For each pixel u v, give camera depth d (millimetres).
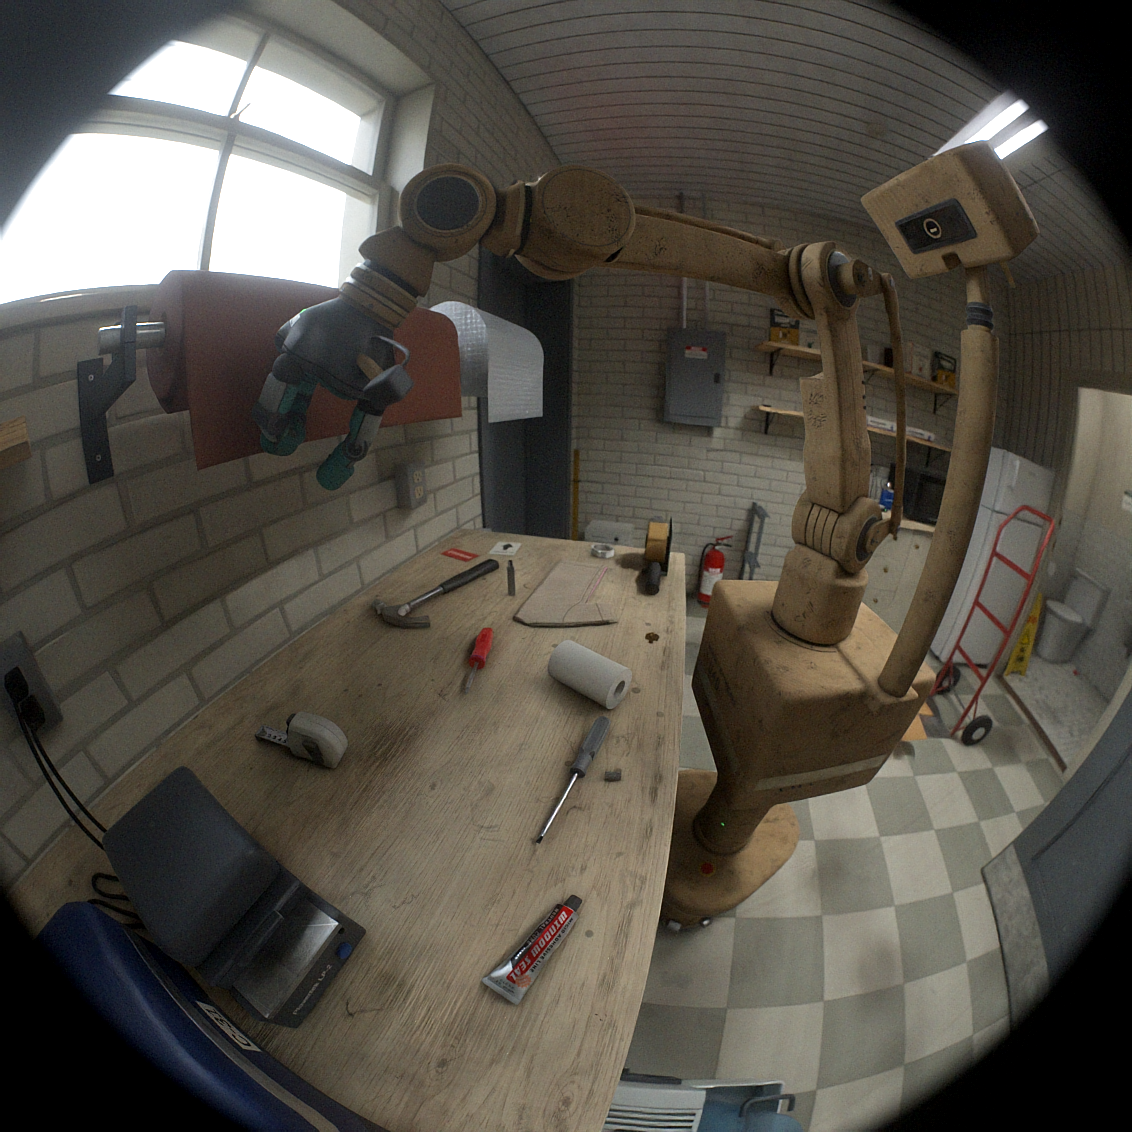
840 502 441
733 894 668
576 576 870
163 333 171
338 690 510
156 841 128
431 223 183
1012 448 1396
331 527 702
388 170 633
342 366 212
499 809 359
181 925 85
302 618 647
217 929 107
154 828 136
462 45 437
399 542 933
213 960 90
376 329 223
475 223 194
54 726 147
